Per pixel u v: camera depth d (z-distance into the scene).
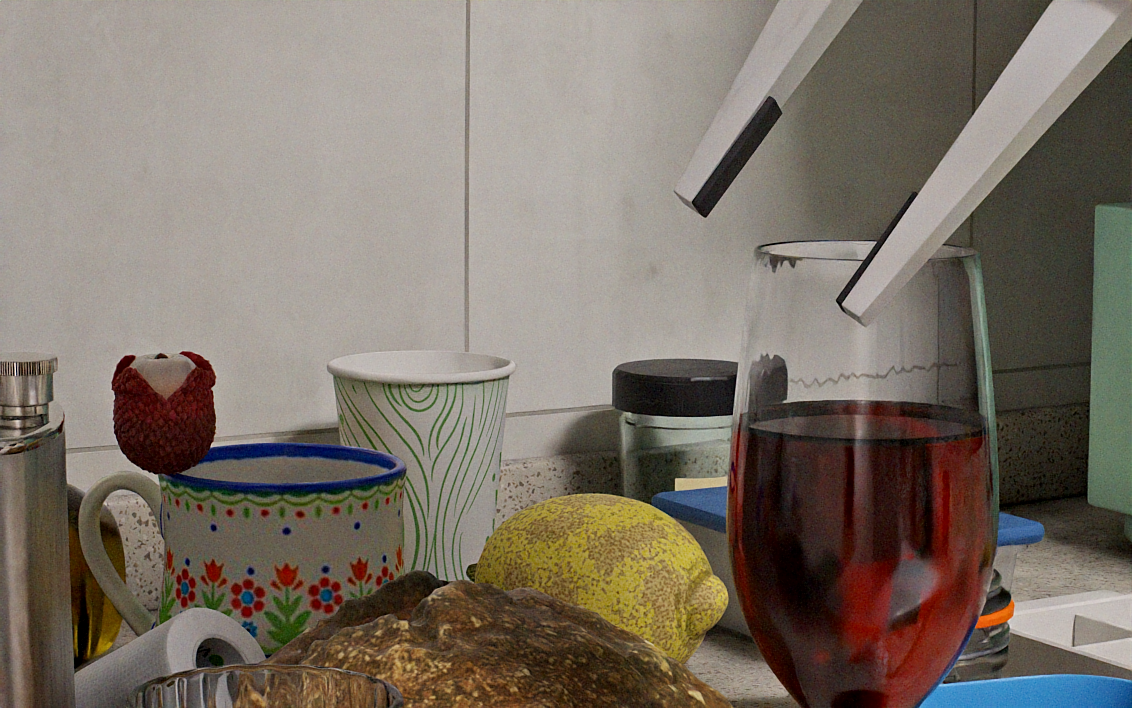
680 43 1.297
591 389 1.282
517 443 1.260
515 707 0.733
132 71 1.128
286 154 1.176
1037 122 0.642
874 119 1.372
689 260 1.310
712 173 0.645
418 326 1.223
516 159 1.247
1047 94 0.634
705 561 1.020
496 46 1.236
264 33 1.165
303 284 1.186
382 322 1.212
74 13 1.110
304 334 1.188
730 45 1.315
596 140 1.273
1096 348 1.302
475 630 0.760
